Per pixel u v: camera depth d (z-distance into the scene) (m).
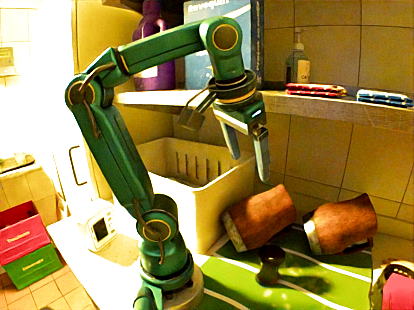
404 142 0.479
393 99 0.237
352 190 0.609
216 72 0.263
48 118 0.973
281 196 0.507
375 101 0.258
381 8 0.415
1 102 1.125
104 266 0.479
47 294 1.159
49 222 1.562
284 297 0.398
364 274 0.422
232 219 0.499
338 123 0.588
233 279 0.456
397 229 0.521
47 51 0.766
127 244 0.565
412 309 0.185
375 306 0.260
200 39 0.248
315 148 0.654
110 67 0.235
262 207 0.495
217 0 0.454
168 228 0.321
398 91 0.452
